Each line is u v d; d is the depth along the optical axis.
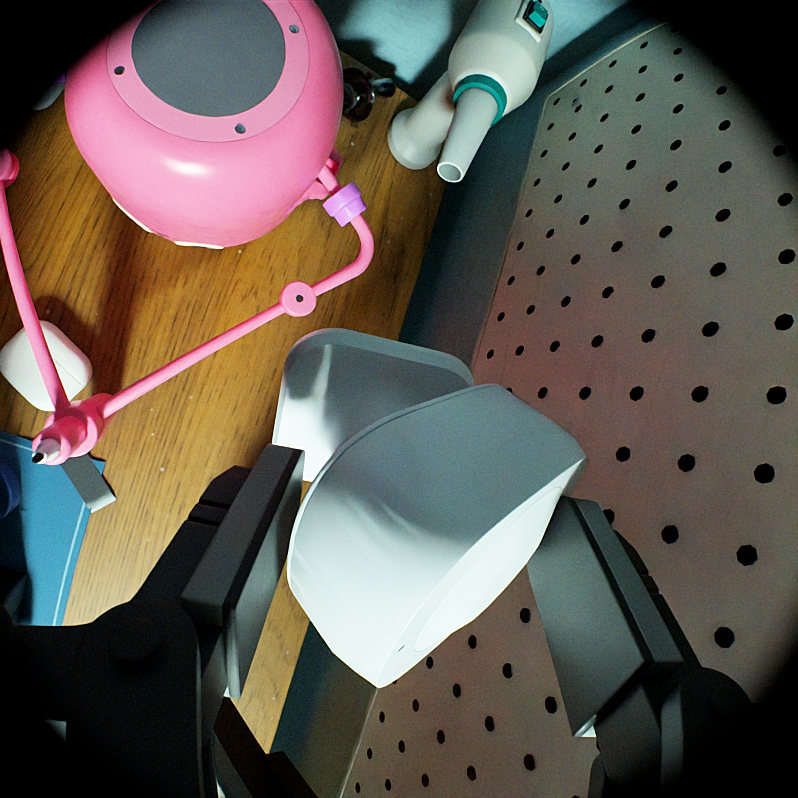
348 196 0.236
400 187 0.368
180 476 0.294
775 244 0.125
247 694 0.319
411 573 0.053
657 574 0.131
